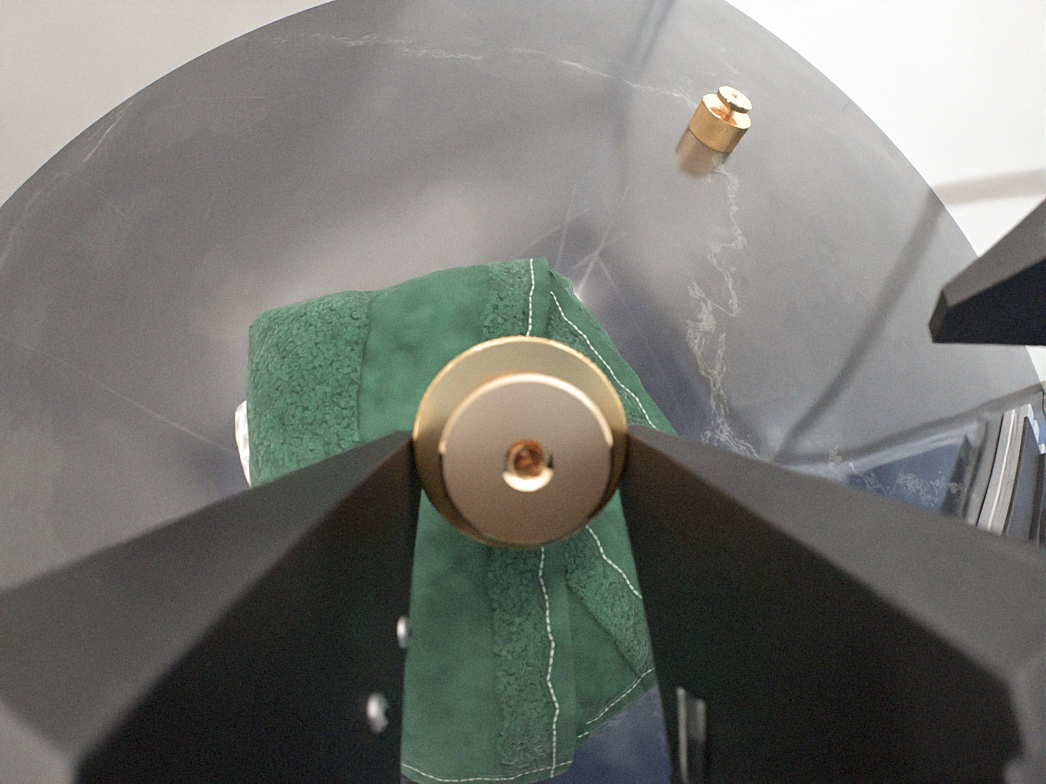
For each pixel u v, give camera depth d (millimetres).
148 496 158
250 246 204
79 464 151
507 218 232
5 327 155
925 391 260
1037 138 198
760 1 417
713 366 225
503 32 301
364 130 239
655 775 157
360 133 238
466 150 244
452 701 113
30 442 144
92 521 145
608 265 233
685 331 229
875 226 311
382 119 245
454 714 112
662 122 287
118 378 169
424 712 111
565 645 126
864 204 319
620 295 228
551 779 151
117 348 173
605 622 139
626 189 254
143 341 178
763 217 273
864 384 245
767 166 297
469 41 289
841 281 271
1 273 162
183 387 176
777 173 297
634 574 147
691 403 216
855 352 252
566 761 118
